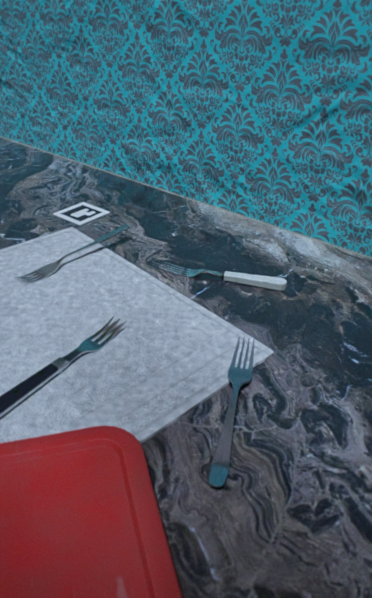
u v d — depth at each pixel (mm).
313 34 802
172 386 579
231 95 927
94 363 610
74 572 382
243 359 622
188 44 950
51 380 584
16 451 474
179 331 667
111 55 1075
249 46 875
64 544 402
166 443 515
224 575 398
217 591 386
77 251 817
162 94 1023
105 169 1197
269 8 833
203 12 910
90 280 771
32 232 916
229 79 919
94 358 618
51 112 1252
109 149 1167
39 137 1312
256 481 478
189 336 658
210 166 1005
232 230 941
